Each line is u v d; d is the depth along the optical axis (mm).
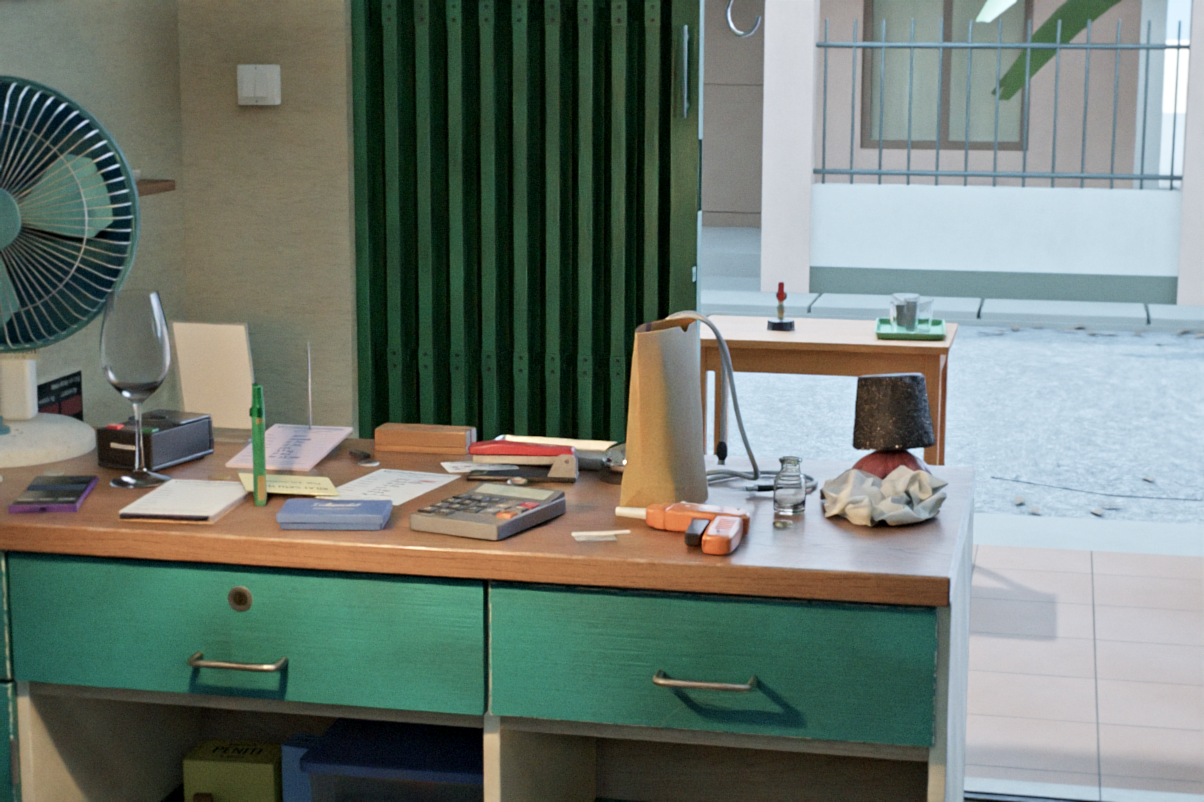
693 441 2308
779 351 5219
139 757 2606
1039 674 4517
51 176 2564
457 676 2182
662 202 3757
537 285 3851
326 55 3758
